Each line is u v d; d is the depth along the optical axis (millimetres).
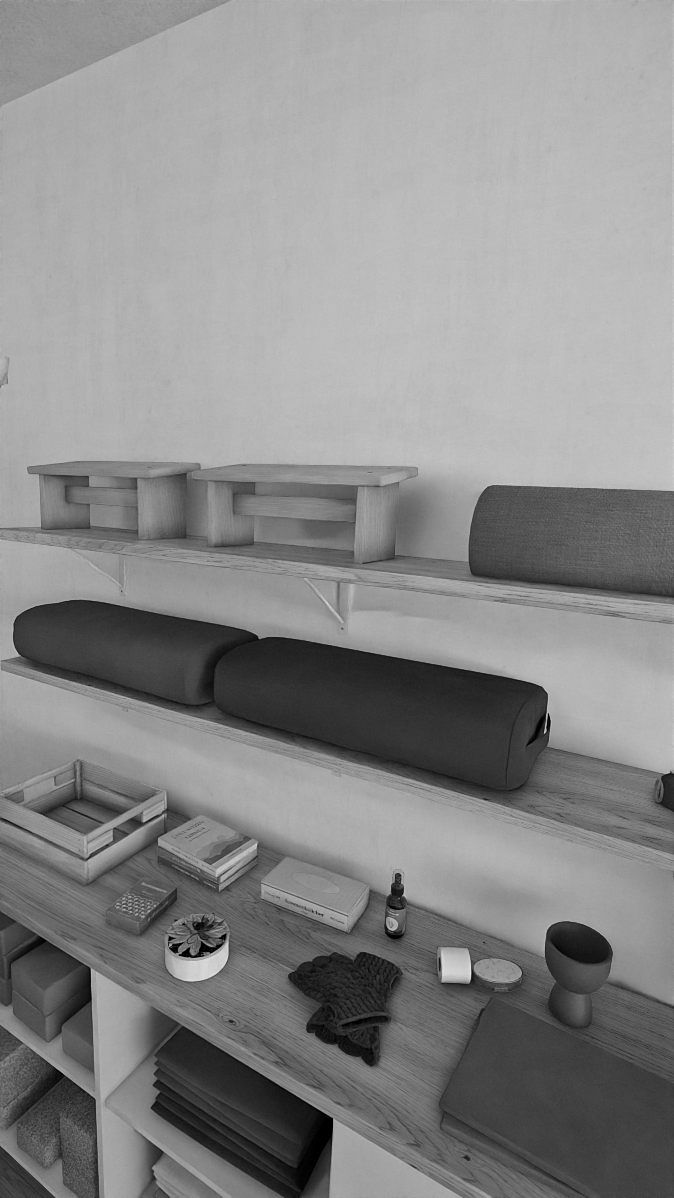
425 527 1304
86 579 1879
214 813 1735
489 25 1112
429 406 1265
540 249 1120
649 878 1169
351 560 1188
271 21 1327
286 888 1386
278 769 1595
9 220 1842
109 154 1609
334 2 1251
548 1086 964
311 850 1576
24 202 1798
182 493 1509
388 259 1267
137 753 1867
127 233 1613
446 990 1181
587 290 1090
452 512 1270
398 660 1270
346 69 1257
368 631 1407
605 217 1061
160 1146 1265
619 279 1063
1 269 1890
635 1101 944
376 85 1231
